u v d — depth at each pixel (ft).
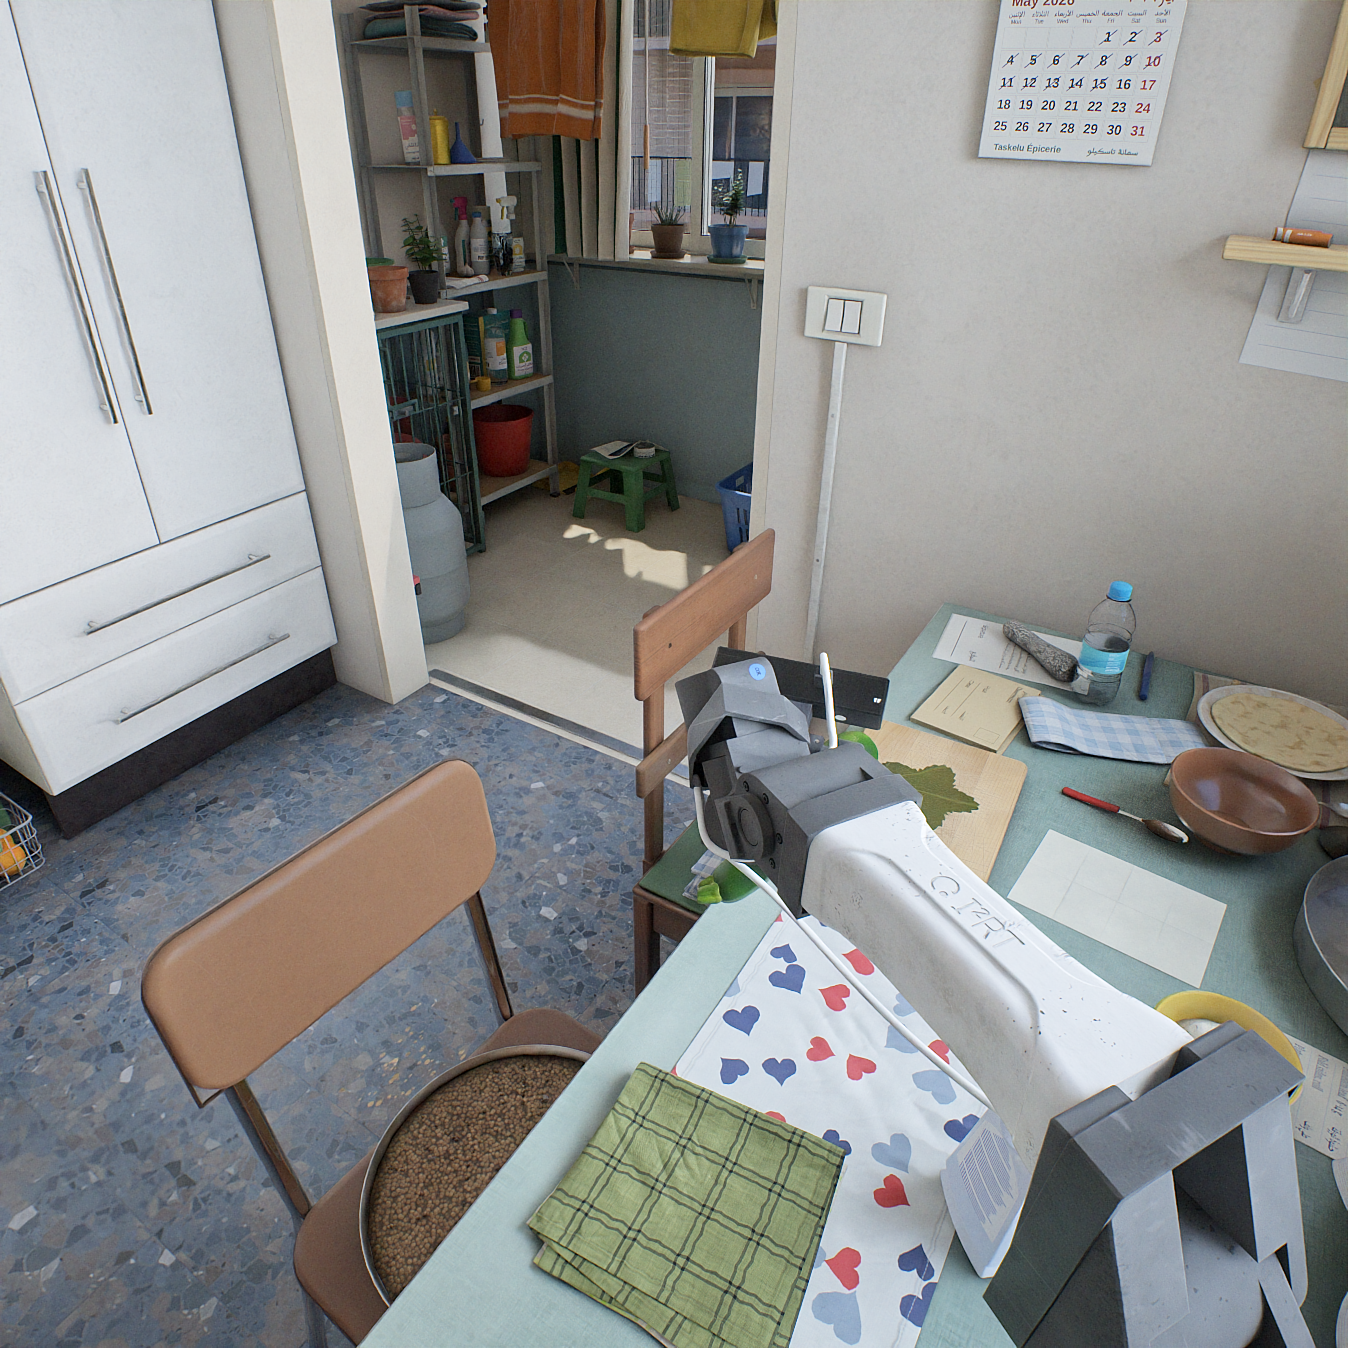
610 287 11.750
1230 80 3.105
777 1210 1.929
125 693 6.367
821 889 1.405
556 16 8.422
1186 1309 0.905
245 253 6.174
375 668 7.944
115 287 5.384
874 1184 2.006
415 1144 3.000
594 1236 1.880
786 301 4.413
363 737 7.625
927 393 4.244
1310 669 3.858
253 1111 2.625
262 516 6.943
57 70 4.842
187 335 5.997
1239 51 3.052
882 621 4.945
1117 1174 0.858
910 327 4.146
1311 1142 2.069
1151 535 3.981
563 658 8.781
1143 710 3.694
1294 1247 0.971
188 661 6.742
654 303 11.509
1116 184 3.450
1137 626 4.197
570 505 12.307
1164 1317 0.893
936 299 4.026
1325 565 3.648
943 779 3.209
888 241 4.023
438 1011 5.259
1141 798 3.201
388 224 10.077
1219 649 4.037
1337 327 3.264
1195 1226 0.991
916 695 3.783
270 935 2.485
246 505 6.795
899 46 3.634
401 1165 2.936
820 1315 1.770
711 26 8.420
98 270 5.379
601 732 7.719
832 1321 1.761
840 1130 2.120
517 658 8.775
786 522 4.992
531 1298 1.799
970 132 3.643
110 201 5.313
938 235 3.897
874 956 1.335
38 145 4.889
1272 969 2.529
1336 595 3.674
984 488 4.303
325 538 7.465
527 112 8.929
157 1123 4.600
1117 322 3.673
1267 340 3.408
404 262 10.434
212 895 6.026
